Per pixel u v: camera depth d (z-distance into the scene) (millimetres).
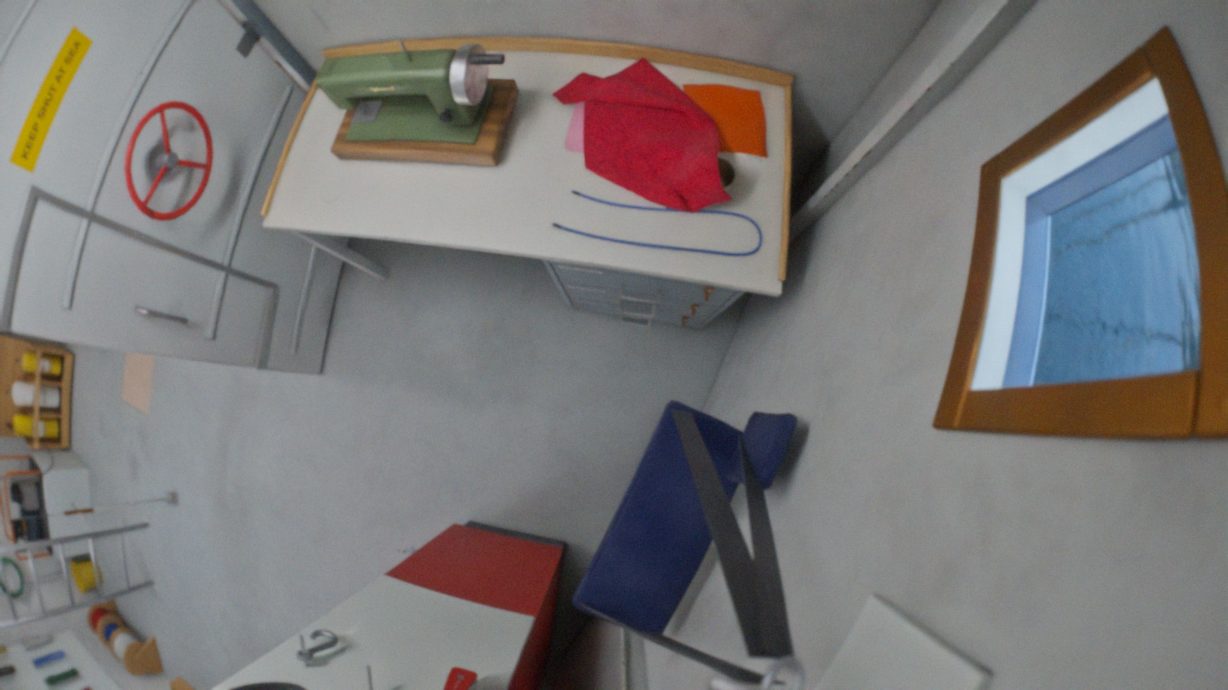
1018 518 235
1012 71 383
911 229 612
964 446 339
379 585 948
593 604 778
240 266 1200
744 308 1809
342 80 835
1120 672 80
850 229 904
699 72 1128
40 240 404
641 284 1186
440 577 1130
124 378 1796
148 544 1650
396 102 1045
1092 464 182
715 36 1004
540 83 1127
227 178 1051
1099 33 202
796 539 586
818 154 1441
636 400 1766
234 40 873
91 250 582
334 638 625
